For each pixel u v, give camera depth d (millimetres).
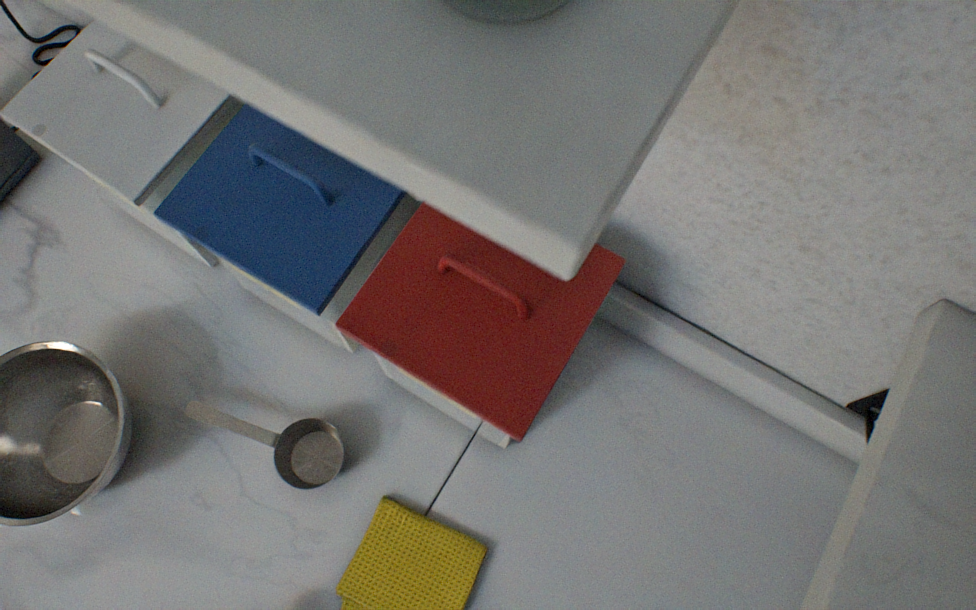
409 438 692
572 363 720
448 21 247
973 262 389
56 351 645
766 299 552
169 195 566
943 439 395
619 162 227
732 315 607
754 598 641
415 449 688
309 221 558
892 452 392
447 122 232
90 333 727
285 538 657
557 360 519
